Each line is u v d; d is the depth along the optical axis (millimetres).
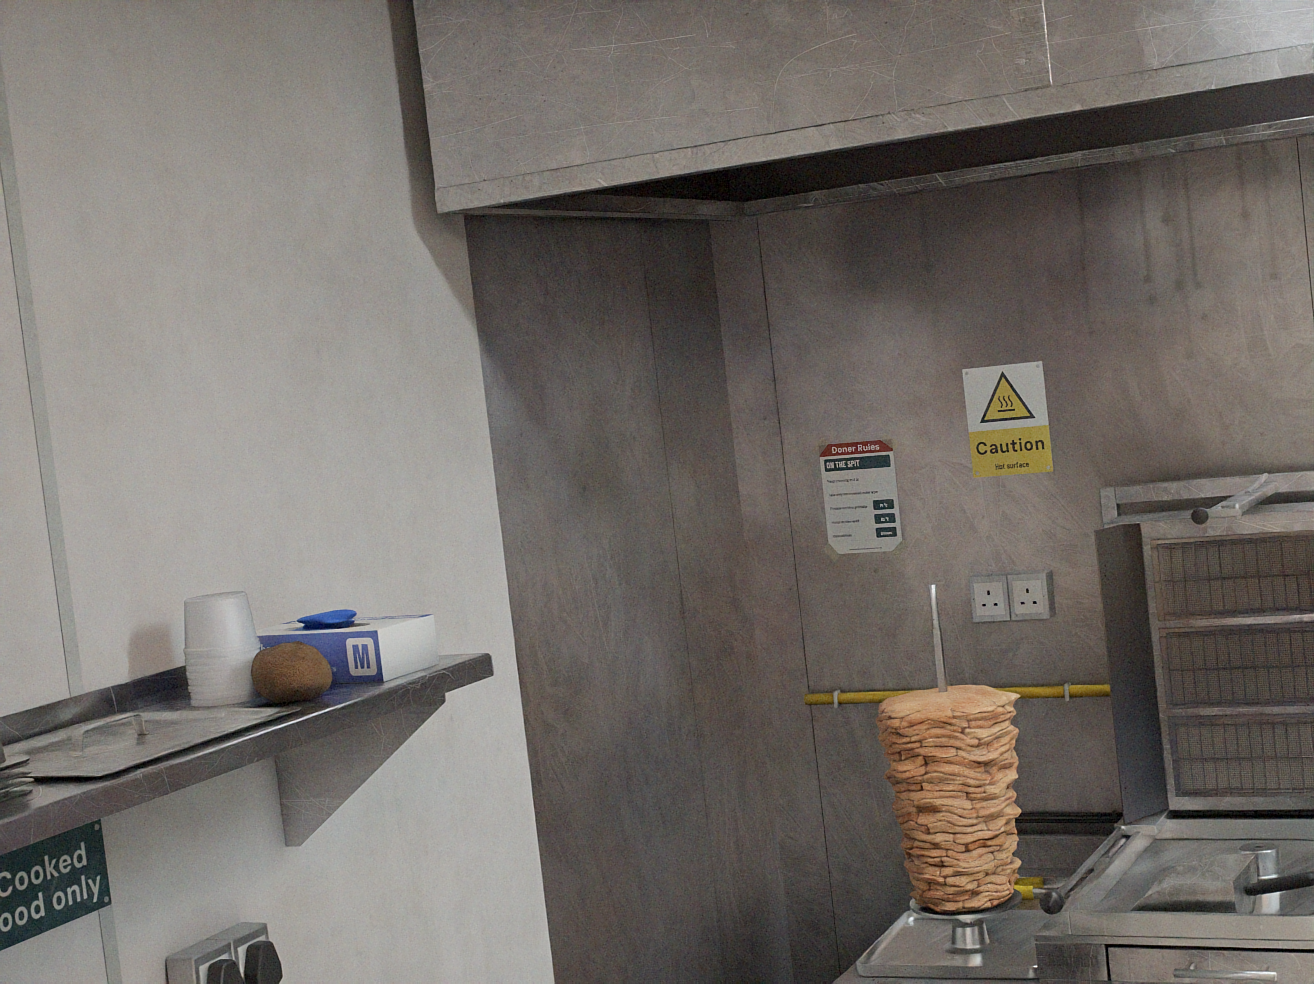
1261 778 3380
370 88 2949
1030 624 3750
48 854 2267
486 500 3148
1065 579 3712
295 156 2776
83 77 2414
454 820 3001
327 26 2865
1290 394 3504
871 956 3294
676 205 3596
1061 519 3704
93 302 2400
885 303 3810
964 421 3766
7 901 2208
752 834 3919
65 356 2352
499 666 3145
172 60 2561
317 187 2815
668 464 3716
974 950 3264
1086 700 3718
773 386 3927
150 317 2488
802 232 3869
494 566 3154
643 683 3565
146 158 2503
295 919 2651
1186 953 2910
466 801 3034
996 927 3386
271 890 2612
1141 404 3619
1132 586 3422
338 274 2844
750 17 2746
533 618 3247
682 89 2801
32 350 2304
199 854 2494
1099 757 3719
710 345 3915
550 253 3385
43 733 2273
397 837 2869
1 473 2249
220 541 2574
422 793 2932
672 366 3761
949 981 3152
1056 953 2996
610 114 2853
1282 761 3362
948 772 3177
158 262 2509
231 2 2676
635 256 3661
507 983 3097
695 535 3794
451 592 3040
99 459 2389
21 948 2223
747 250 3922
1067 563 3708
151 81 2522
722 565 3889
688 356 3825
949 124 2634
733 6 2755
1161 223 3571
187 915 2466
